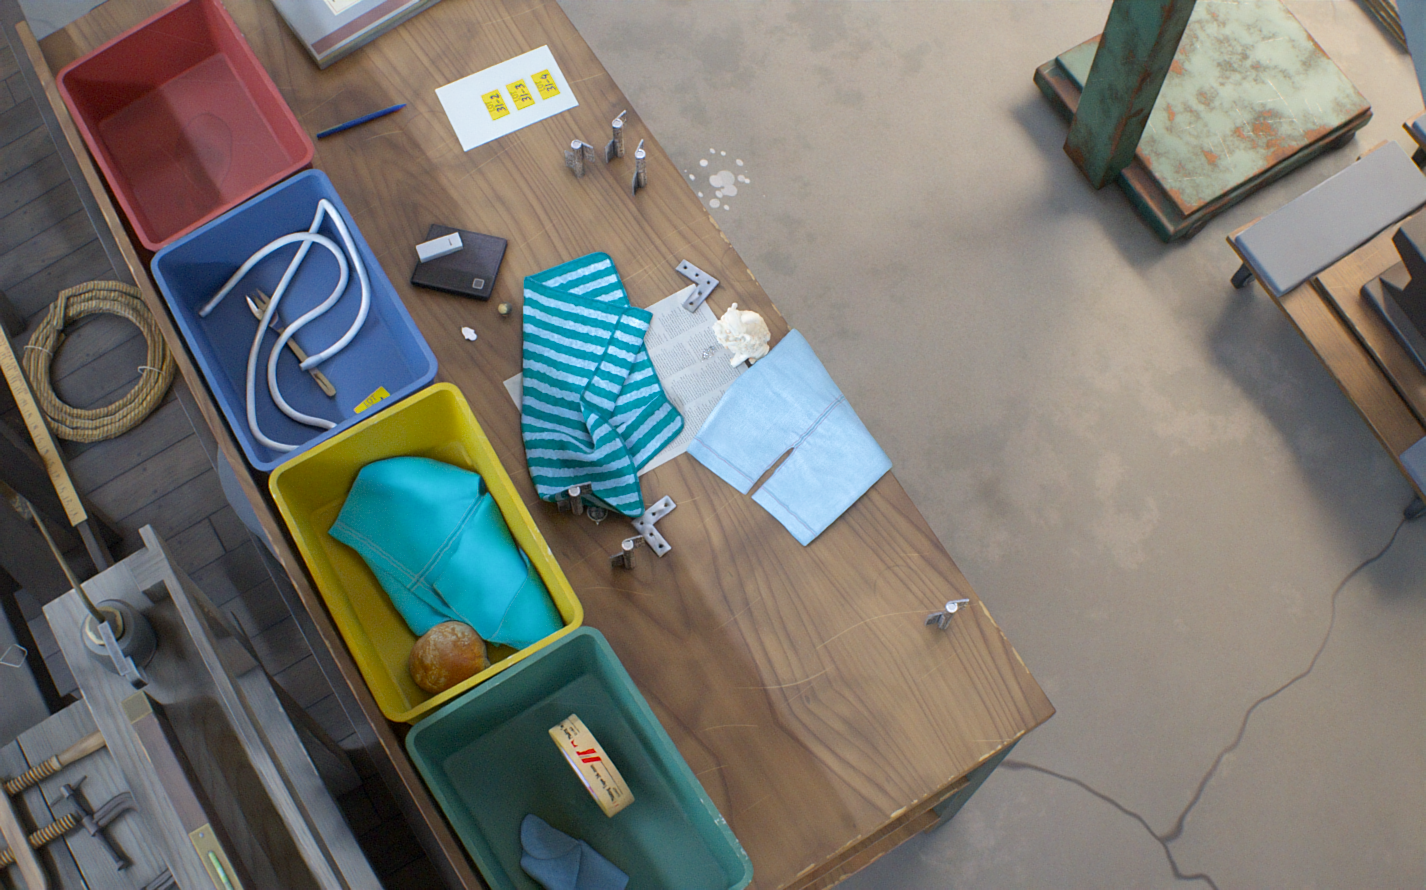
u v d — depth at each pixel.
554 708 2.154
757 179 3.425
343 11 2.519
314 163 2.449
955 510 3.172
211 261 2.309
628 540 2.156
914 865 2.931
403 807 2.961
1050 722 3.025
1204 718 3.026
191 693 1.876
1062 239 3.382
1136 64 2.987
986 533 3.155
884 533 2.248
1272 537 3.154
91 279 3.341
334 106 2.485
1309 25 3.594
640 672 2.178
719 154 3.446
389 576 2.199
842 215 3.397
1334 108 3.396
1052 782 2.985
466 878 2.020
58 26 3.576
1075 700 3.040
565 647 2.058
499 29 2.536
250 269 2.373
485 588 2.202
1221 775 2.987
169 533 3.144
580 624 2.057
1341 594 3.112
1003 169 3.440
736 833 2.103
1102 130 3.231
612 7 3.580
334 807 2.188
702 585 2.220
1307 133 3.371
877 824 2.107
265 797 1.834
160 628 1.903
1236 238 3.238
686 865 2.083
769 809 2.114
